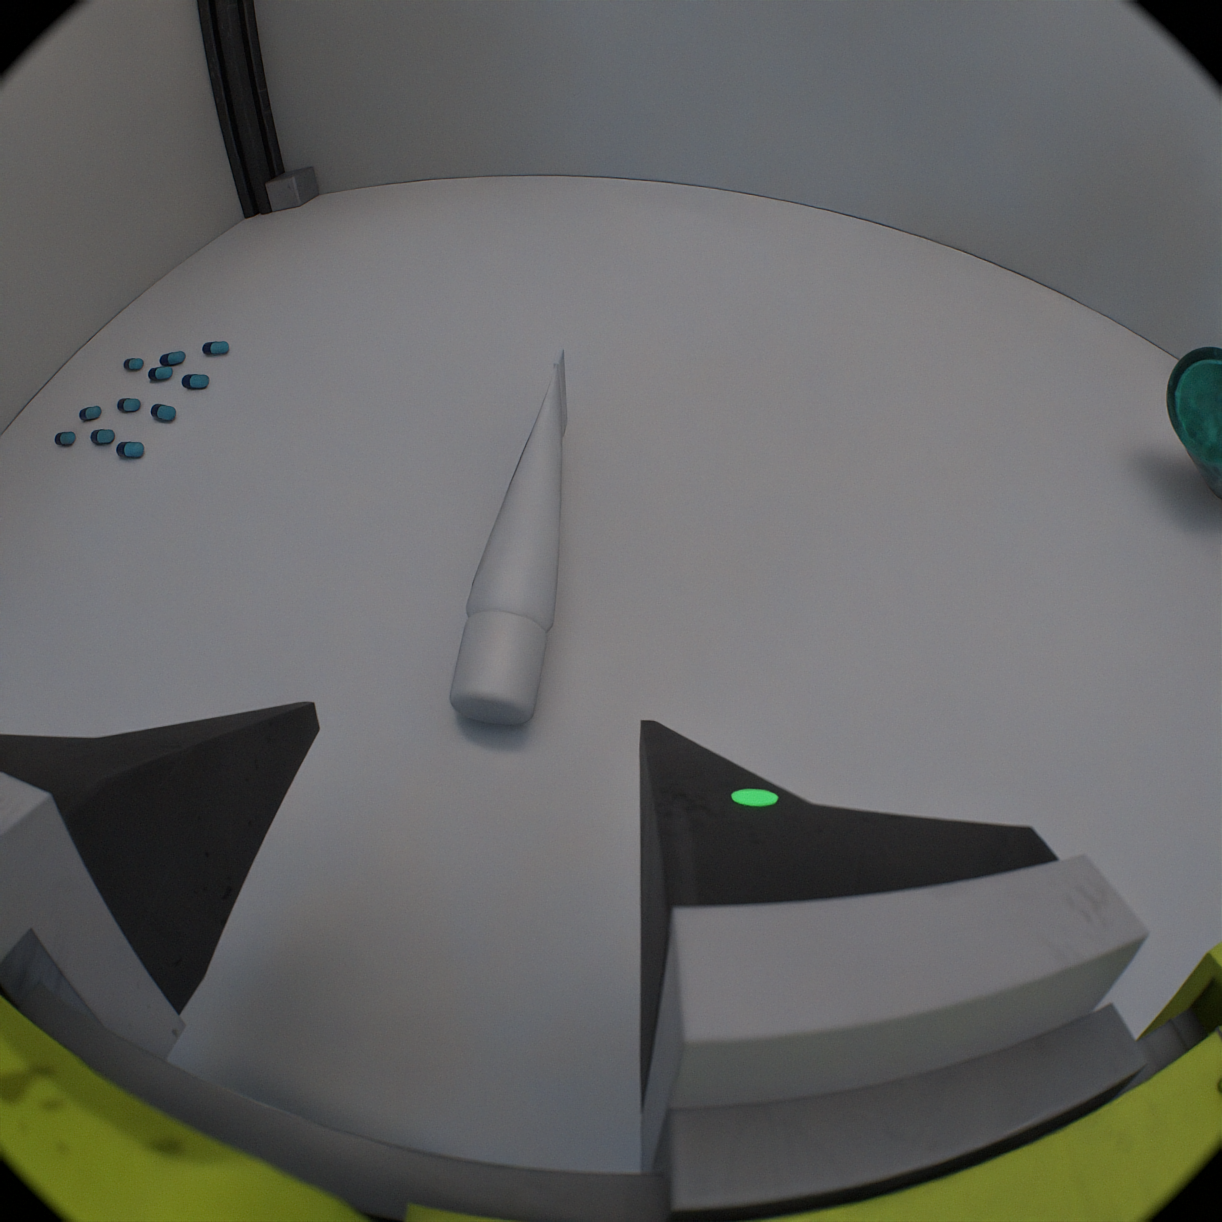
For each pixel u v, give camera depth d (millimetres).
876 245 342
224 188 371
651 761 73
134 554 171
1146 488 208
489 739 139
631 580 165
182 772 60
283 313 268
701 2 248
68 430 224
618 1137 88
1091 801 125
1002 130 262
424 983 106
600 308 254
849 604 162
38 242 203
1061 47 168
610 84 325
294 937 109
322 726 139
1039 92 215
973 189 319
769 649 154
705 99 324
